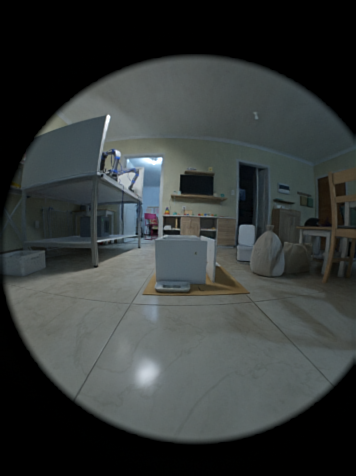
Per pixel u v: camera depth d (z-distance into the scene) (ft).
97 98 4.529
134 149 9.051
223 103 5.742
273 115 5.992
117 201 7.424
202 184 9.530
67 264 3.709
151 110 6.283
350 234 2.233
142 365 0.978
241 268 4.318
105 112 5.740
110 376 0.801
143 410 0.591
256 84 4.115
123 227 10.241
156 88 4.670
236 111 6.265
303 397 0.598
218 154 9.709
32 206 4.721
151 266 4.220
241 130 8.061
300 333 1.322
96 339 1.171
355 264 4.718
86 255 5.247
